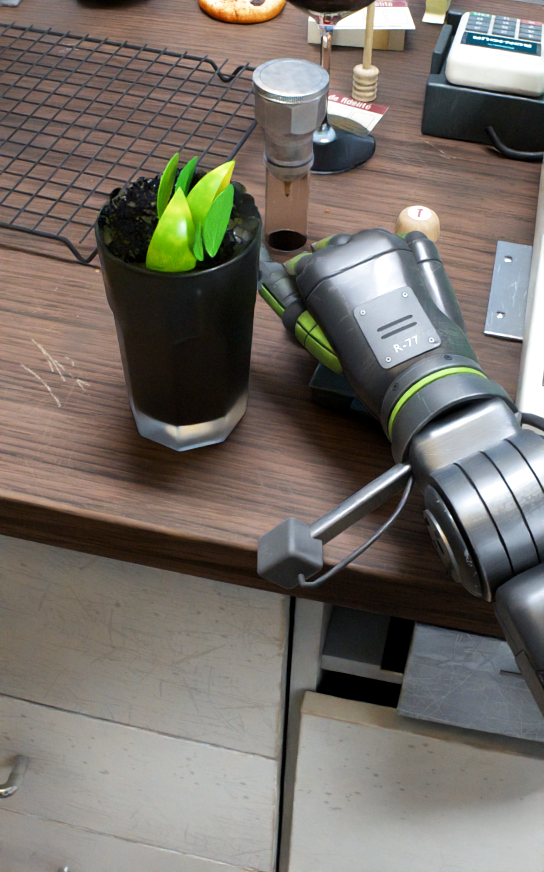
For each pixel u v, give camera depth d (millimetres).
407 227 719
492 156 879
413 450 552
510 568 508
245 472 656
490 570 505
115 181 847
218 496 644
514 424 549
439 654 668
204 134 891
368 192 842
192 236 545
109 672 784
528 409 643
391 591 619
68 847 1063
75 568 698
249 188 842
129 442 670
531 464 510
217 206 543
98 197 833
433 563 615
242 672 741
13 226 778
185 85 943
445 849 872
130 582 694
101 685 800
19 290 761
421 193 843
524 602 496
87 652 771
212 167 827
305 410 690
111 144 881
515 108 859
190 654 740
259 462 661
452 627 632
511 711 697
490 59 844
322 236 805
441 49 880
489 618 617
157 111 914
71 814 996
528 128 869
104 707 824
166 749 851
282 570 544
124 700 809
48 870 1129
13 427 676
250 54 980
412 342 585
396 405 570
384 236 615
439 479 522
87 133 853
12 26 977
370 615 787
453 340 591
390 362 583
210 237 551
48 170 856
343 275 607
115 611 723
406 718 759
